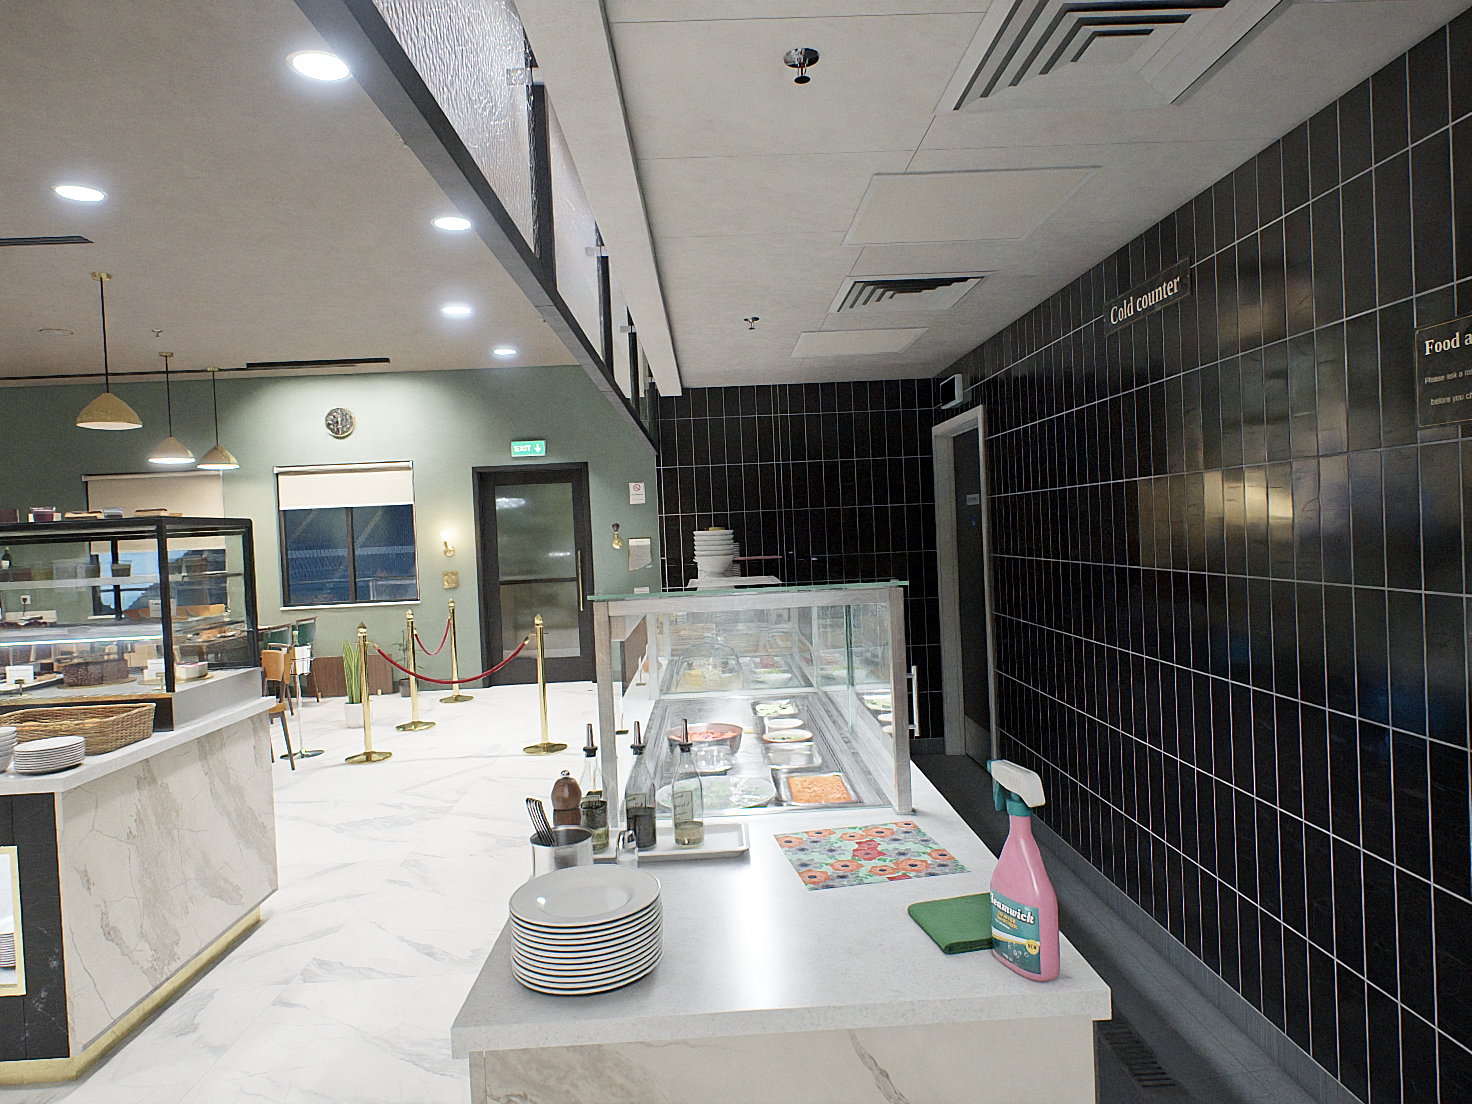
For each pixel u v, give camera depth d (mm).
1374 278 1981
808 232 2845
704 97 1926
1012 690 4541
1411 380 1890
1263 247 2365
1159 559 2989
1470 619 1770
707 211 2615
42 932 2577
